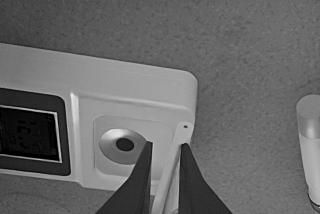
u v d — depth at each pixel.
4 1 0.197
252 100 0.234
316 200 0.264
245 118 0.243
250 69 0.221
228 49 0.214
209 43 0.211
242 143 0.255
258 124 0.246
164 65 0.220
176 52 0.215
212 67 0.221
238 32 0.208
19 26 0.205
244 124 0.246
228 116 0.242
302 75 0.224
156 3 0.198
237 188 0.282
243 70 0.222
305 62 0.219
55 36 0.209
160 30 0.207
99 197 0.287
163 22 0.204
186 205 0.166
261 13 0.201
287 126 0.247
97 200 0.289
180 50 0.214
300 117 0.210
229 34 0.208
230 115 0.241
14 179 0.275
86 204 0.292
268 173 0.272
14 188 0.281
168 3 0.198
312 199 0.267
